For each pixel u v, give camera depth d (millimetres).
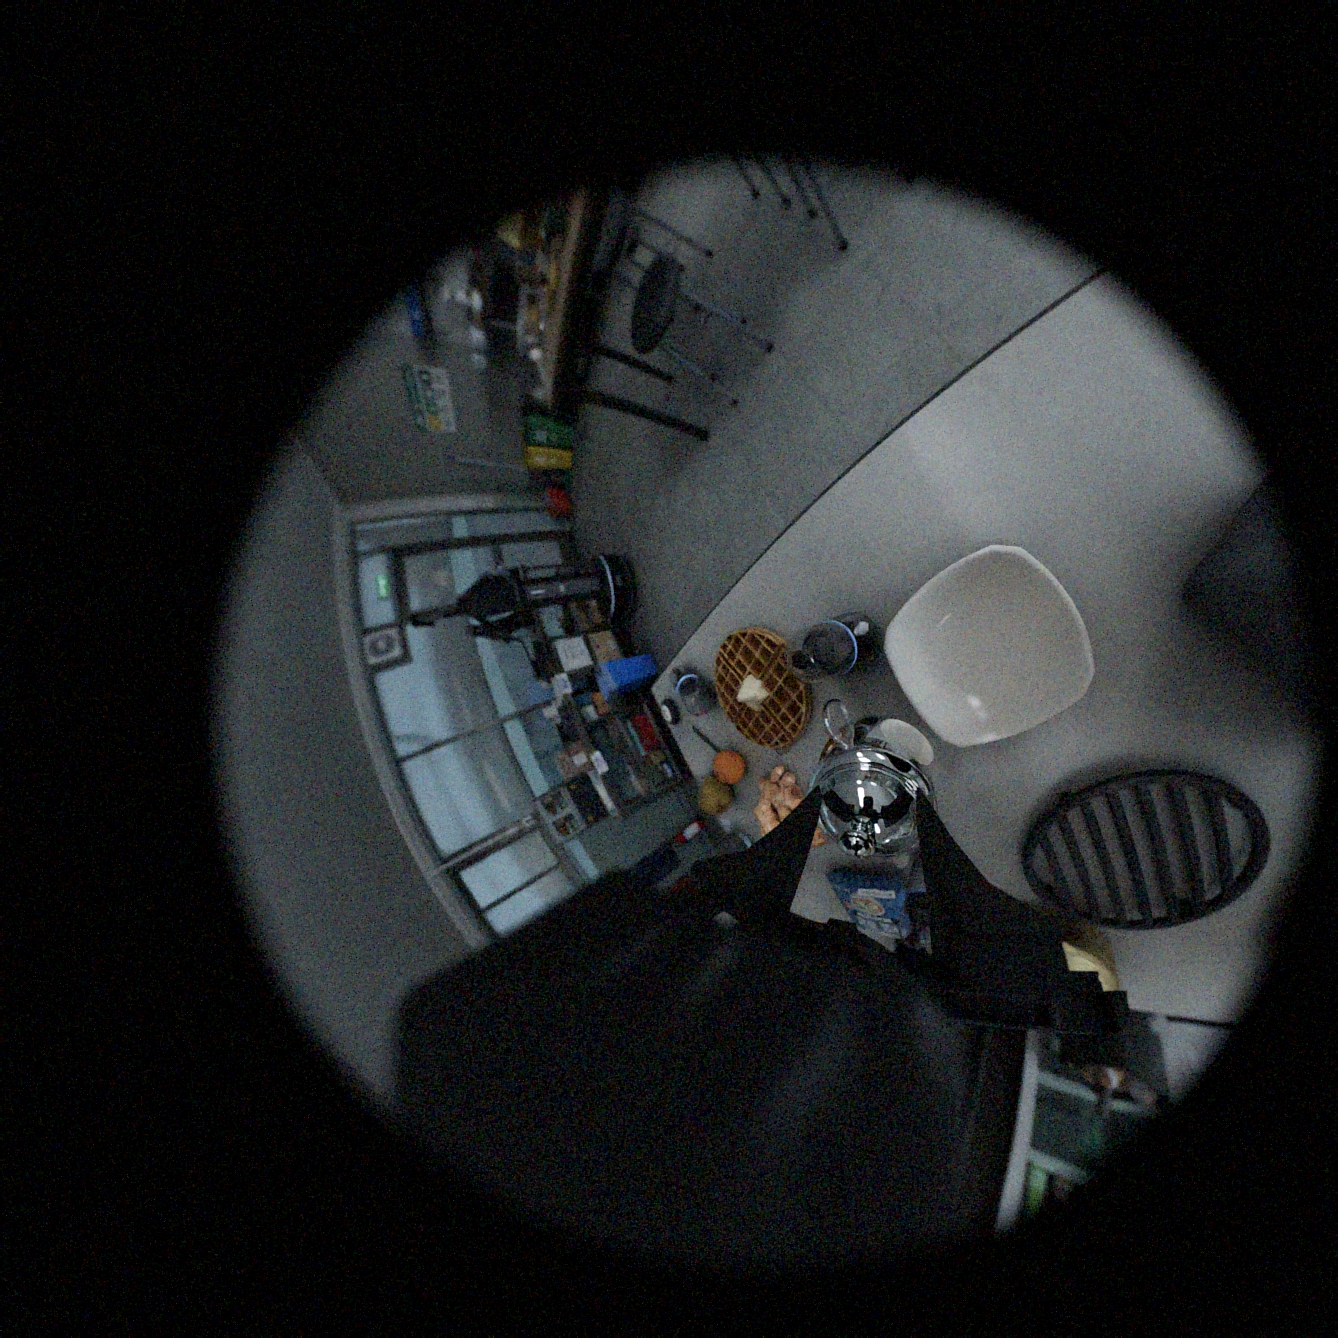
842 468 718
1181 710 82
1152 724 97
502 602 1323
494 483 1968
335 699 895
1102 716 121
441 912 1213
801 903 553
